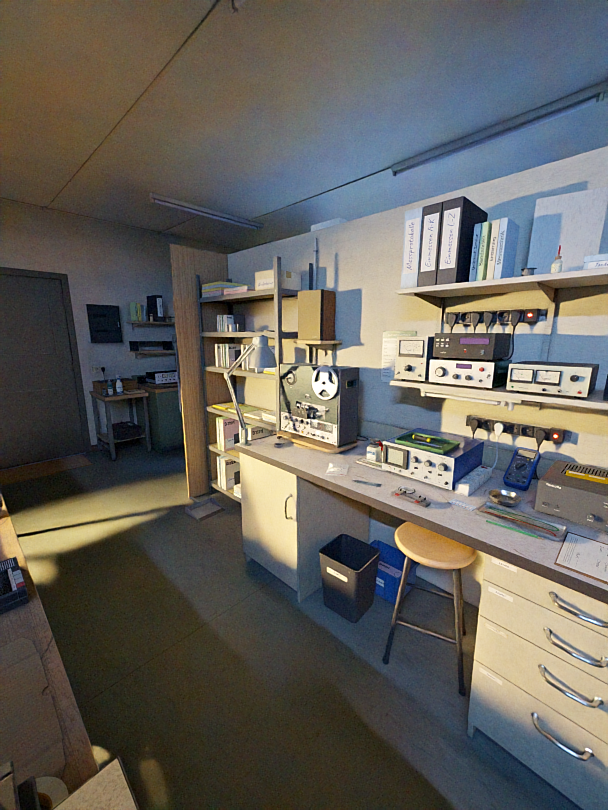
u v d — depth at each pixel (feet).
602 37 5.180
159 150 8.188
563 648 3.207
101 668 5.080
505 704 3.812
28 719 1.972
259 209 11.944
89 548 7.850
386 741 4.186
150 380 14.039
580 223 4.217
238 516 9.179
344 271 7.108
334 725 4.345
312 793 3.730
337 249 7.151
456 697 4.685
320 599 6.340
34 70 5.820
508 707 3.794
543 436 4.917
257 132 7.423
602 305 4.443
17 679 2.193
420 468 4.957
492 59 5.522
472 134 7.484
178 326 9.134
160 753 4.075
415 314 6.176
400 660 5.187
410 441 5.277
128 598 6.379
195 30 4.968
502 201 5.027
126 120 7.076
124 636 5.595
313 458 5.981
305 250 7.762
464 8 4.680
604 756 3.247
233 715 4.455
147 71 5.772
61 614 6.042
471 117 6.944
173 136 7.607
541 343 4.941
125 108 6.707
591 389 4.097
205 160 8.623
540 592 3.396
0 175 9.669
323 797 3.700
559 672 3.392
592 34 5.125
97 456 13.640
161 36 5.109
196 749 4.108
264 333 7.578
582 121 7.145
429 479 4.884
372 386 7.037
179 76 5.867
